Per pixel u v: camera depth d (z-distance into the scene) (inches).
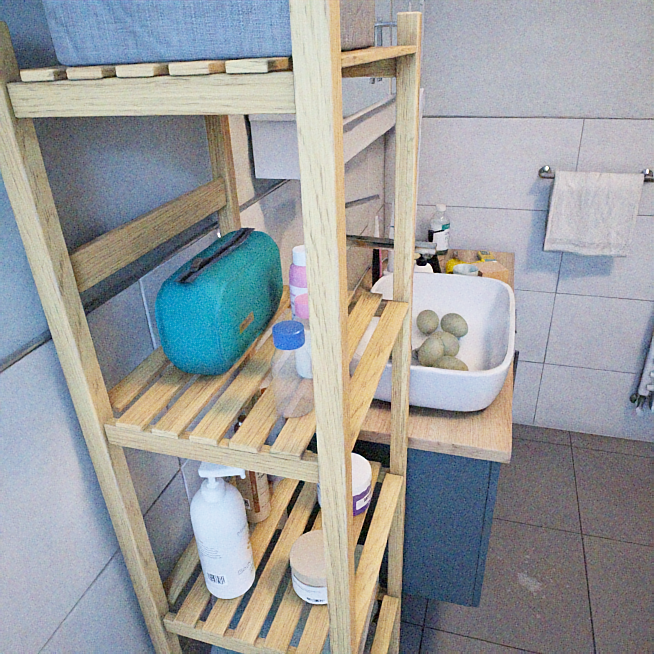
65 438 22.47
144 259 26.91
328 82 13.51
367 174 68.06
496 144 71.80
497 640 58.27
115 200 24.38
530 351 84.16
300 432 21.16
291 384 24.12
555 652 56.78
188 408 22.82
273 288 28.00
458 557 47.78
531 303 80.54
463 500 44.56
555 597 62.42
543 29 64.58
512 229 76.35
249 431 21.33
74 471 23.18
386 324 28.75
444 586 50.06
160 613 28.53
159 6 15.21
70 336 20.37
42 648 22.39
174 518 31.62
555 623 59.63
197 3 14.94
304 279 26.24
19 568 20.71
